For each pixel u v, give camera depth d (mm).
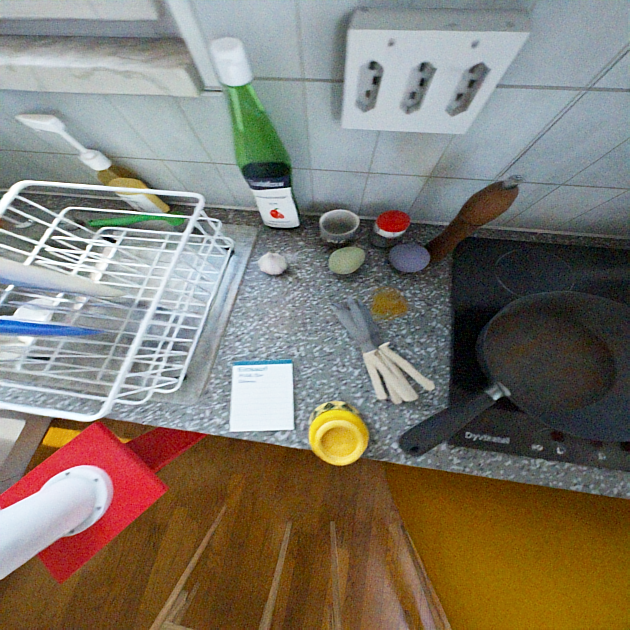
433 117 190
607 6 140
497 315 289
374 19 147
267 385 299
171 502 1020
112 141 290
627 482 259
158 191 264
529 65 171
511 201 213
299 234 382
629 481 259
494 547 459
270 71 195
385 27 144
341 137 247
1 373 322
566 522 424
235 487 1030
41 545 236
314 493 1011
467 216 241
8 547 213
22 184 278
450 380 296
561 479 262
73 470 305
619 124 202
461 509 569
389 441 280
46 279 212
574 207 307
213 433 290
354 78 170
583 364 290
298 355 318
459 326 316
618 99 185
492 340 304
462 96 182
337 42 171
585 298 279
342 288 348
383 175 292
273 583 736
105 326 347
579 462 261
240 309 343
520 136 223
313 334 327
